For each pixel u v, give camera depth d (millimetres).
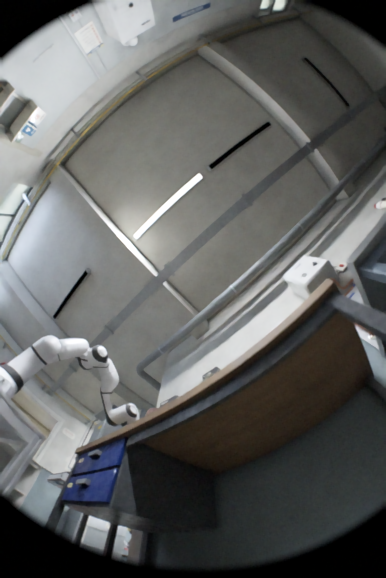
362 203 1566
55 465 1556
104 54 951
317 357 476
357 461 335
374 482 235
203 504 440
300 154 1748
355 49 1204
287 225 2241
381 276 356
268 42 1520
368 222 1284
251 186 2122
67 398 2711
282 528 277
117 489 328
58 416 2275
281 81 1733
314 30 1350
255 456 605
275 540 245
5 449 683
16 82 612
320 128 1915
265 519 339
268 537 266
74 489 370
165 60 1403
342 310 359
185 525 322
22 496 456
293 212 2204
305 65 1624
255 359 464
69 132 1572
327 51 1490
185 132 1937
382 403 426
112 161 1982
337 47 1400
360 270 432
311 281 1131
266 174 2087
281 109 1664
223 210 2183
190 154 2011
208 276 2361
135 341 2544
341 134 1923
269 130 1942
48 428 3194
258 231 2251
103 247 2231
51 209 2070
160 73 1651
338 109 1815
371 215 1304
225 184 2111
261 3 921
